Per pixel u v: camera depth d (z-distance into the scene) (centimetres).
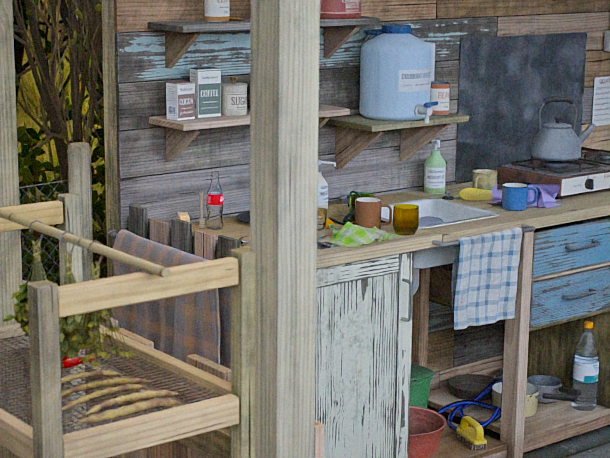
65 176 592.5
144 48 403.7
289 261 202.8
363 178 467.3
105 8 400.8
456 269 414.6
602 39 532.8
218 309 360.6
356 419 407.9
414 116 443.7
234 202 434.6
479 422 471.1
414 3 467.8
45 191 528.1
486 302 421.5
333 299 393.5
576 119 530.7
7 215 228.2
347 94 455.9
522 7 501.5
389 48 438.0
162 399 208.3
